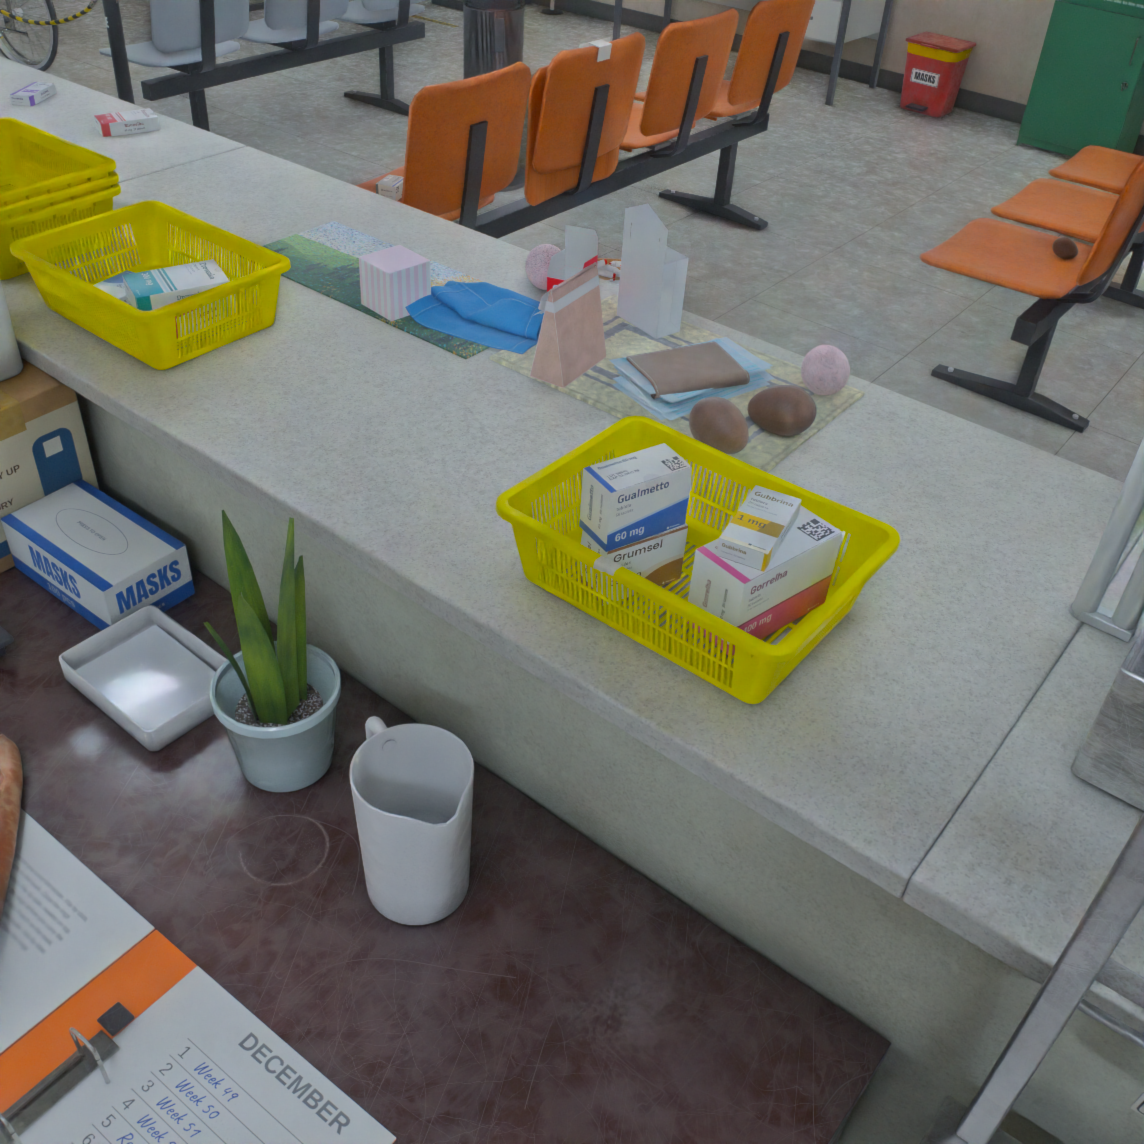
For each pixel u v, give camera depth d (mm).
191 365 1381
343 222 1760
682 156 4125
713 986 1029
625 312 1521
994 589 1111
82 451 1458
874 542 1040
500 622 1035
